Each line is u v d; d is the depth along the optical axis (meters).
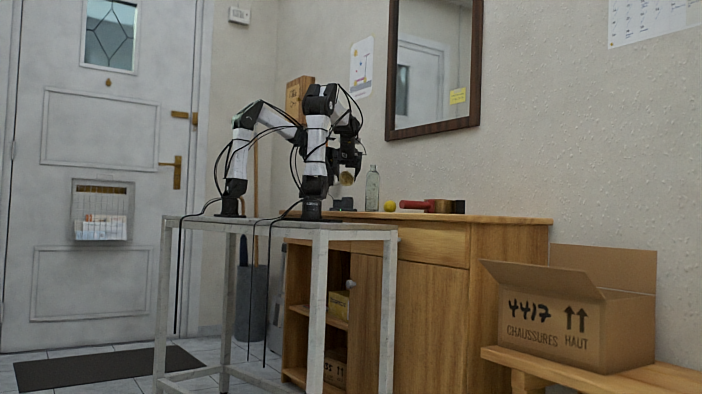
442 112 2.117
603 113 1.535
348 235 1.504
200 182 3.299
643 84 1.441
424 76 2.226
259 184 3.517
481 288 1.501
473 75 1.959
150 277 3.141
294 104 3.128
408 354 1.657
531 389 1.309
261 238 3.517
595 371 1.204
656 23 1.419
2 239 2.765
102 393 2.243
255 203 3.409
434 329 1.561
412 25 2.316
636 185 1.441
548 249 1.667
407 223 1.698
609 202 1.504
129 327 3.081
